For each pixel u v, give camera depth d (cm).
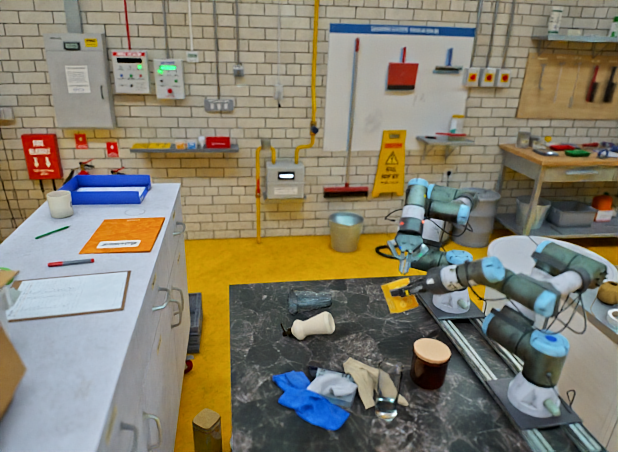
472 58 390.6
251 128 391.2
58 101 349.8
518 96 412.7
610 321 166.5
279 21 359.0
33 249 156.4
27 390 95.1
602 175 386.7
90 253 154.3
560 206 441.9
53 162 373.6
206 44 360.3
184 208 412.0
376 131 406.3
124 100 368.7
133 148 362.6
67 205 182.2
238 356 143.0
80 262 146.9
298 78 380.1
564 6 385.6
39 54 346.8
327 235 441.9
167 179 399.3
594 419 172.8
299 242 425.1
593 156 390.5
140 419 123.2
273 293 178.1
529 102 414.4
